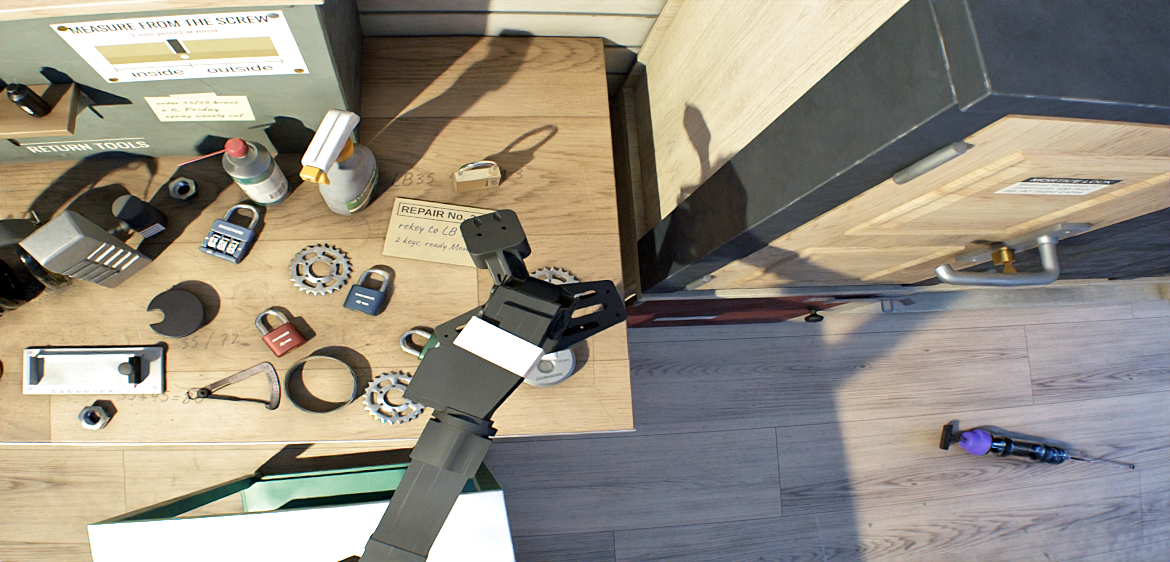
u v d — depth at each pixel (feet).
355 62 3.151
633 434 6.082
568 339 2.313
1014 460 6.466
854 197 2.186
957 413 6.477
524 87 3.512
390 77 3.438
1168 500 6.609
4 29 1.990
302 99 2.738
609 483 5.983
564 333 2.370
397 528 1.846
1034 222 2.527
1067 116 1.450
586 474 5.974
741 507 6.077
